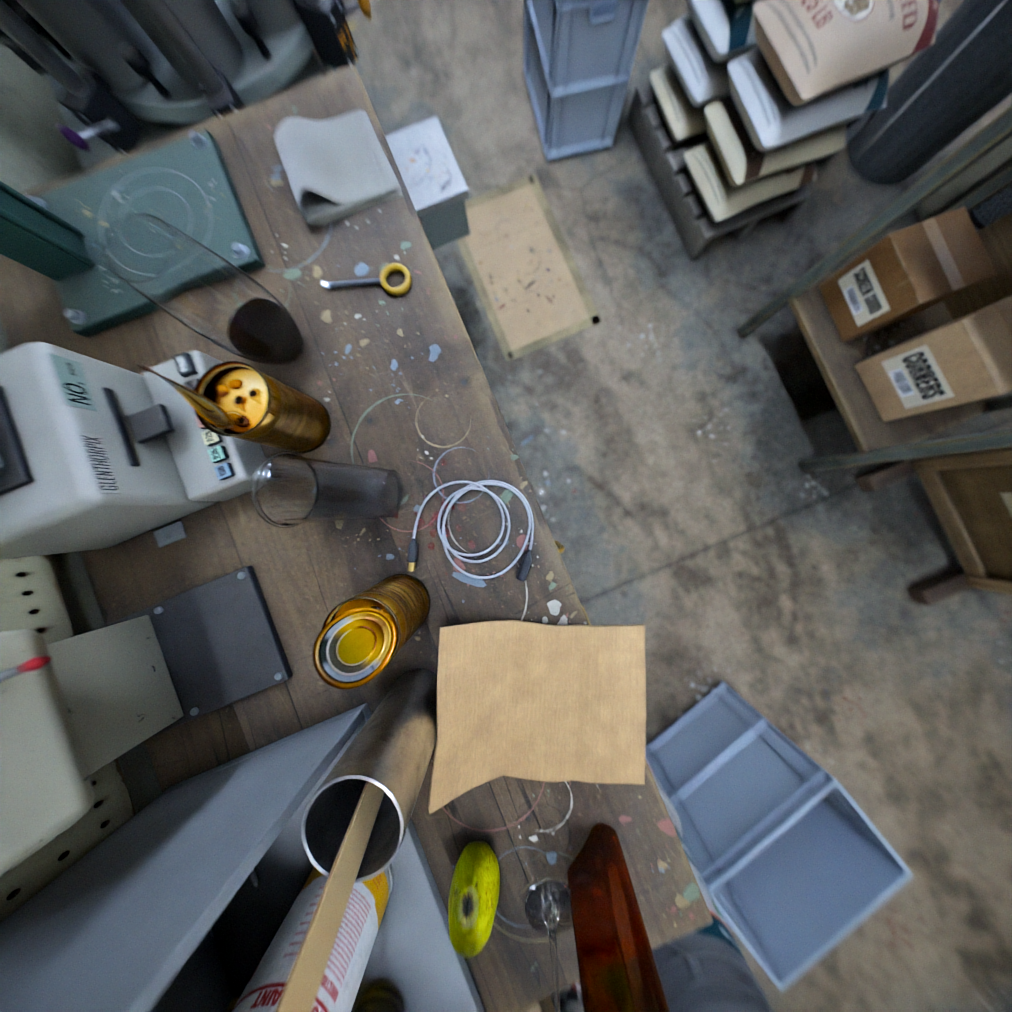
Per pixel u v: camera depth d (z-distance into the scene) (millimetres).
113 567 332
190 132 335
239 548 333
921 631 1205
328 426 335
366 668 218
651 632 1208
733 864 759
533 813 319
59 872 251
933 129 1104
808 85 778
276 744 314
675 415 1248
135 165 341
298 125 331
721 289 1273
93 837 273
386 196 349
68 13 348
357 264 347
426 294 345
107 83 402
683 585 1216
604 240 1284
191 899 168
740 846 782
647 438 1244
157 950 147
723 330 1264
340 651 213
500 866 316
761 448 1241
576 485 1236
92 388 259
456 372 341
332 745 267
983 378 770
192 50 354
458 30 1331
